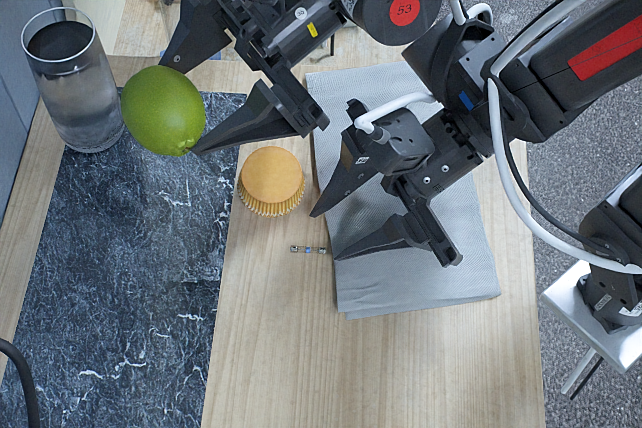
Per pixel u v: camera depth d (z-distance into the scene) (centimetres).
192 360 72.8
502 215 80.3
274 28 63.7
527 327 74.5
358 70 88.5
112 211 80.3
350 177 76.2
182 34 67.5
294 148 84.1
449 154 70.5
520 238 79.1
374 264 77.0
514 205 64.2
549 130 62.3
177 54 67.9
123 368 72.4
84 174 82.4
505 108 63.6
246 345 73.5
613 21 52.0
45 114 86.1
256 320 74.7
